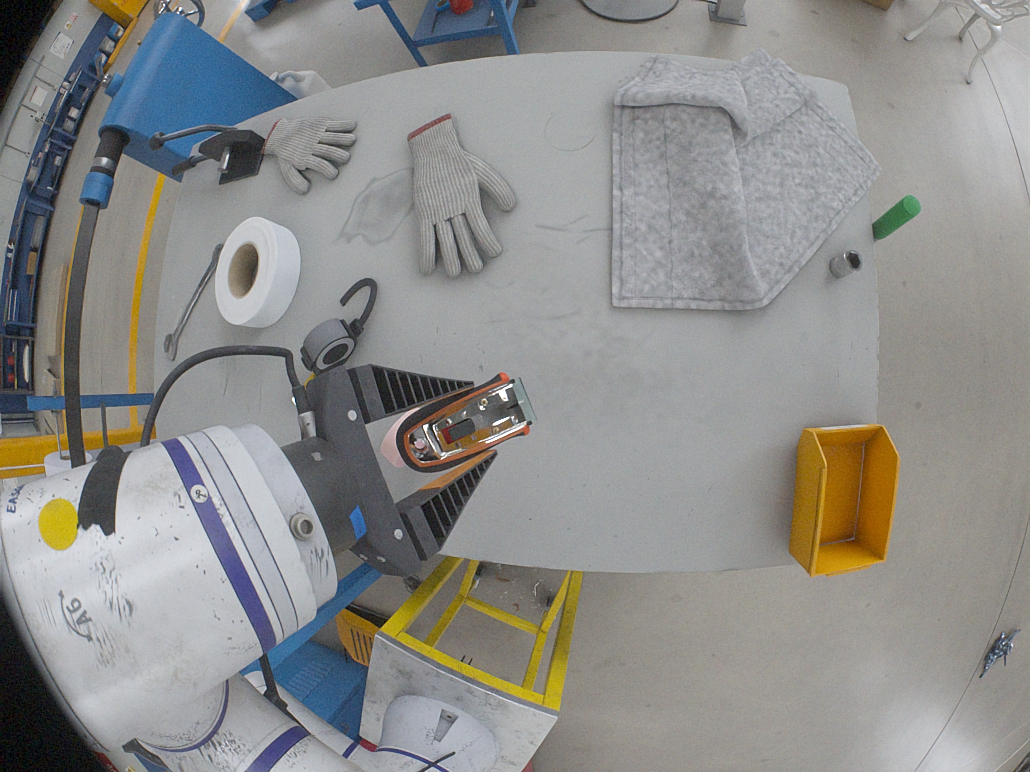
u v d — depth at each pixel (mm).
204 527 77
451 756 338
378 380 224
